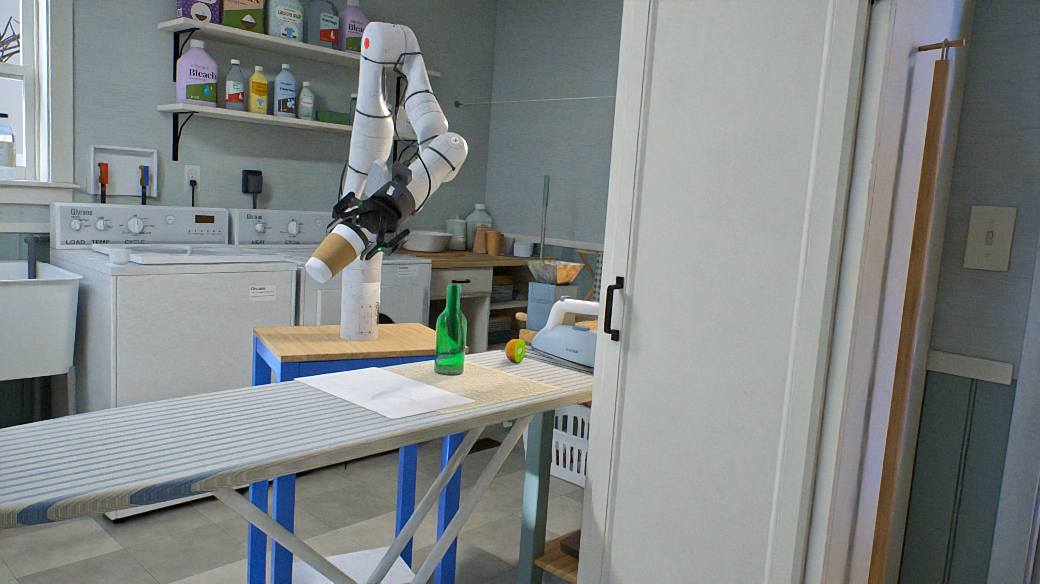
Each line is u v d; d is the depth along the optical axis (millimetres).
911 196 1212
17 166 3000
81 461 977
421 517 1546
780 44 1135
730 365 1214
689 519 1278
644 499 1339
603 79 4072
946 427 1394
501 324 4264
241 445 1075
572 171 4245
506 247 4394
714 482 1242
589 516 1442
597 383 1416
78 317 2755
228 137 3487
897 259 1203
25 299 2473
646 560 1341
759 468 1187
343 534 2690
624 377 1355
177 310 2681
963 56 1321
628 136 1321
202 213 3295
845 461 1148
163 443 1062
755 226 1174
